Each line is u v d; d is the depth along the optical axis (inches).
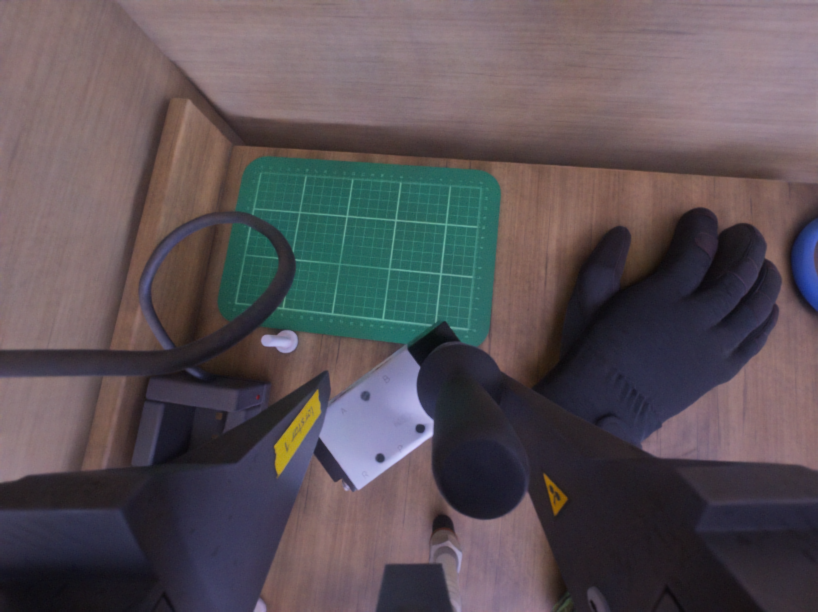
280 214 11.70
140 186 9.93
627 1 7.22
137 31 9.29
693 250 9.01
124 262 9.69
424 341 4.72
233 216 6.75
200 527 2.27
